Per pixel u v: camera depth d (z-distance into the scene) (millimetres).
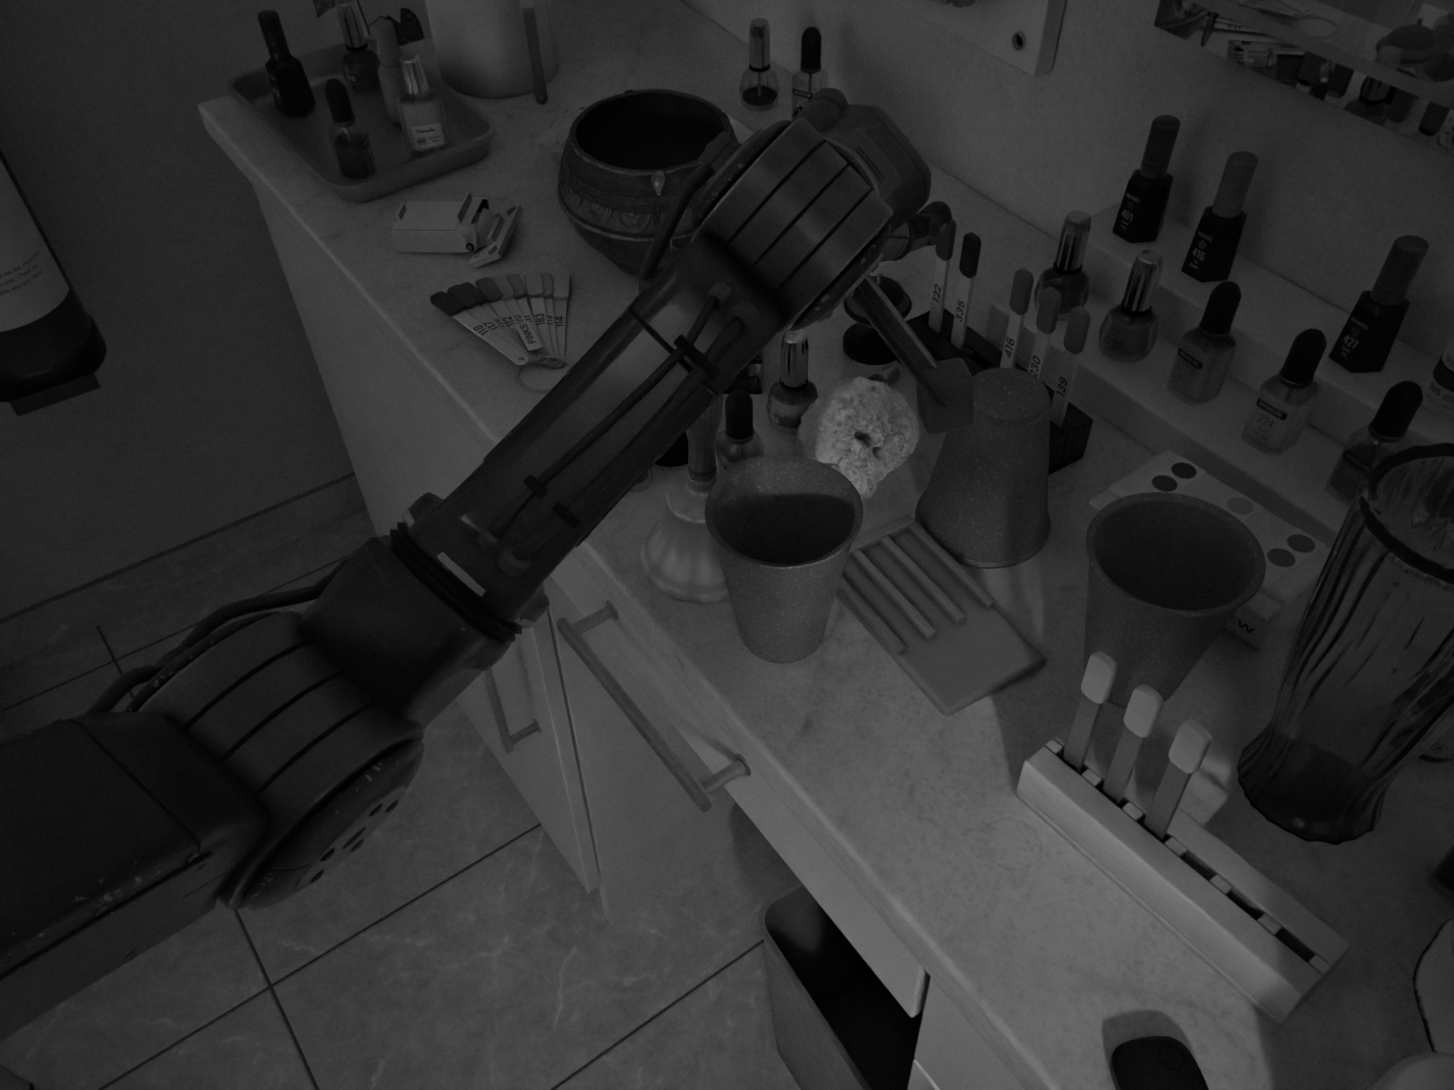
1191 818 609
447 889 1599
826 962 1411
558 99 1171
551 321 938
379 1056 1463
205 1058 1470
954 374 542
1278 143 810
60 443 1708
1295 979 556
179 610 1927
